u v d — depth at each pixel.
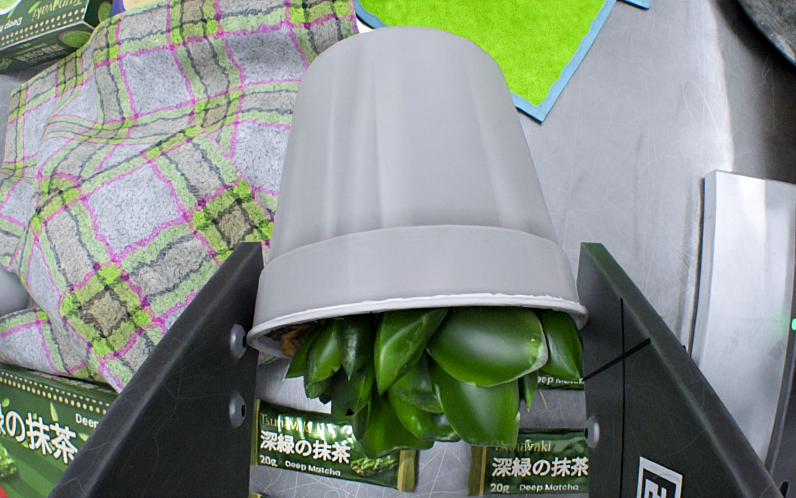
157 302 0.225
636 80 0.272
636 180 0.269
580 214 0.273
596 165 0.274
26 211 0.298
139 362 0.215
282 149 0.278
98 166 0.250
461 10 0.286
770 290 0.236
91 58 0.297
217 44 0.271
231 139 0.267
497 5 0.279
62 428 0.279
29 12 0.300
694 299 0.260
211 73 0.289
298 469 0.276
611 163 0.272
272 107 0.284
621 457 0.075
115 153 0.263
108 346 0.210
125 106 0.294
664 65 0.270
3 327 0.285
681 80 0.268
